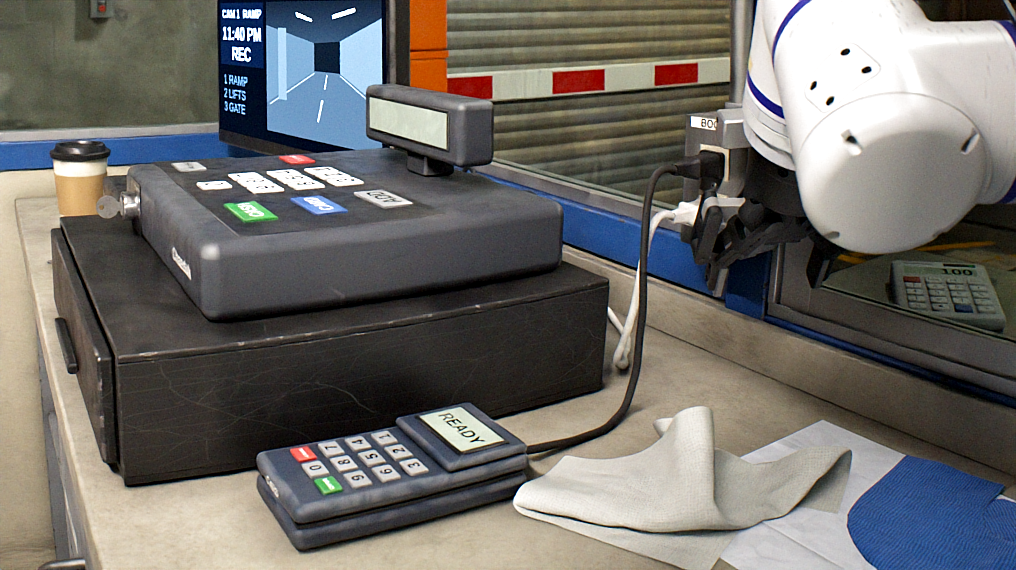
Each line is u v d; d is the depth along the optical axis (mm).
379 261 642
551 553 451
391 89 879
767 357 655
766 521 444
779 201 545
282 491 493
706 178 694
